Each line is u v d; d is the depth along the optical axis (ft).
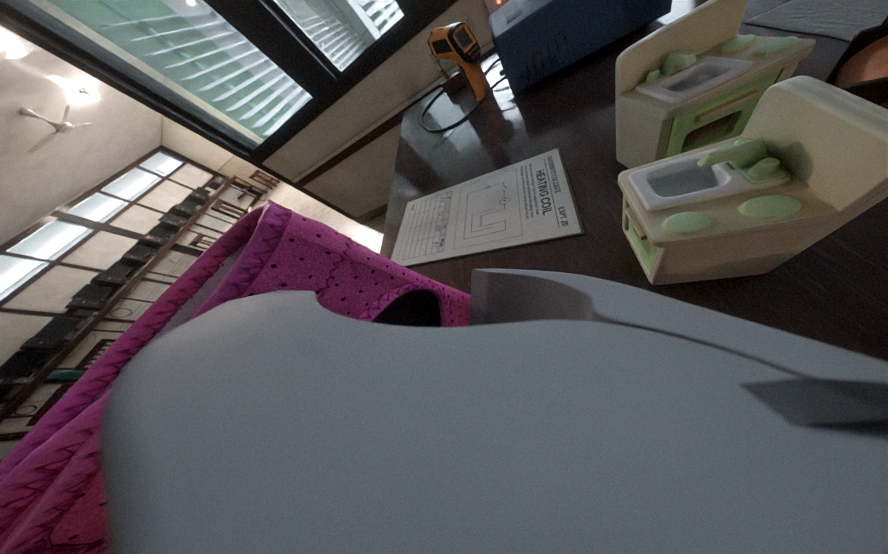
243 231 0.352
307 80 4.422
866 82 0.497
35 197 12.424
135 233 16.394
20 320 11.931
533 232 0.942
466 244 1.099
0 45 7.409
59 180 13.101
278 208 0.326
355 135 5.492
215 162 21.468
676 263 0.508
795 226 0.368
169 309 0.338
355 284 0.415
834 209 0.337
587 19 1.267
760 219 0.372
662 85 0.628
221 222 21.082
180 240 18.278
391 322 0.631
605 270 0.734
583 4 1.215
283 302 0.176
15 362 11.125
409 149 2.177
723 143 0.467
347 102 4.835
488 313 0.321
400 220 1.550
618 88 0.681
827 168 0.332
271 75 7.021
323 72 4.321
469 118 1.874
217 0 3.455
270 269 0.314
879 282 0.464
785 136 0.374
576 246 0.826
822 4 0.847
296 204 15.118
